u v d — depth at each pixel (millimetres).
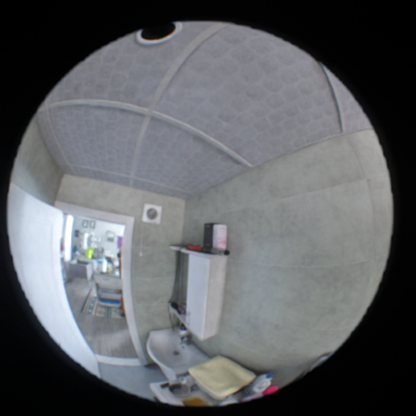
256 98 229
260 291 454
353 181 161
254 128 362
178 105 292
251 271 531
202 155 576
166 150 540
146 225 1040
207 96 255
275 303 368
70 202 617
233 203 730
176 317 1001
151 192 1109
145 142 470
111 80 118
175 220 1219
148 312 855
